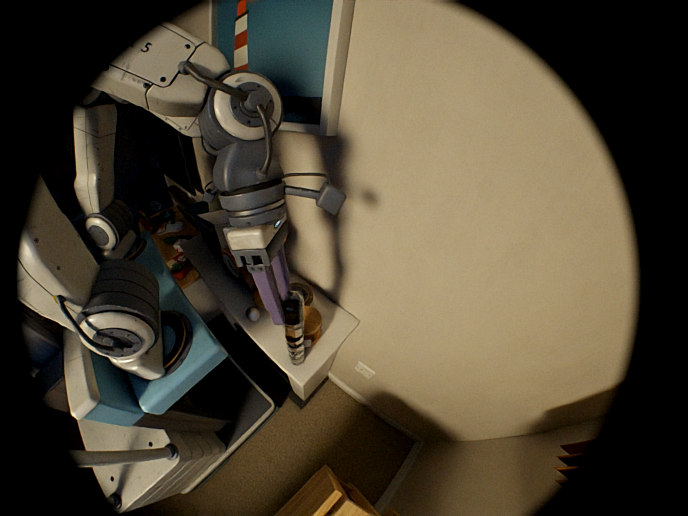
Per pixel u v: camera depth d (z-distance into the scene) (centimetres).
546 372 23.0
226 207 15.3
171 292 31.0
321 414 97.5
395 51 14.5
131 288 15.5
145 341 16.7
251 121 11.0
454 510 31.1
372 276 43.6
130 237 37.4
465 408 45.7
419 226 29.6
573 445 12.5
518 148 13.7
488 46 8.1
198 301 101.3
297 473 73.4
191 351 24.5
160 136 73.7
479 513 23.6
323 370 79.6
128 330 14.3
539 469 19.9
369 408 99.4
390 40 13.6
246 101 9.5
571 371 18.6
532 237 17.8
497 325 27.9
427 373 49.3
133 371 16.7
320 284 60.0
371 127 24.4
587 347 15.4
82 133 12.6
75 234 10.0
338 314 57.0
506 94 10.8
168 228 114.9
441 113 17.3
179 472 34.4
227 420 66.2
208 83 7.4
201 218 55.9
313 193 17.2
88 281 11.6
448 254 28.7
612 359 11.5
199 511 48.0
